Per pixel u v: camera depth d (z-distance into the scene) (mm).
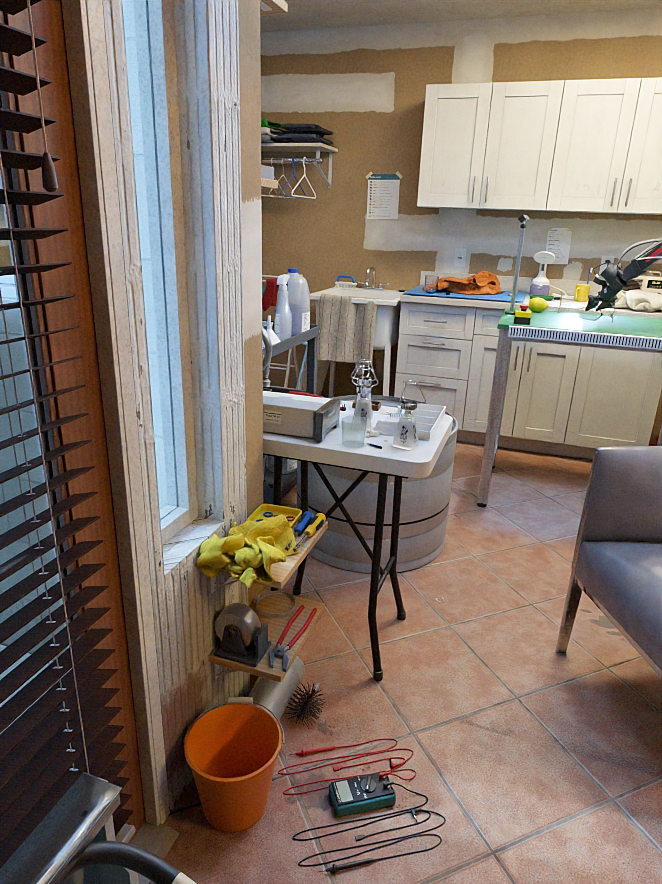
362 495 2273
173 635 1303
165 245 1225
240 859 1313
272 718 1429
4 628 854
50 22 816
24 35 718
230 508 1477
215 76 1146
